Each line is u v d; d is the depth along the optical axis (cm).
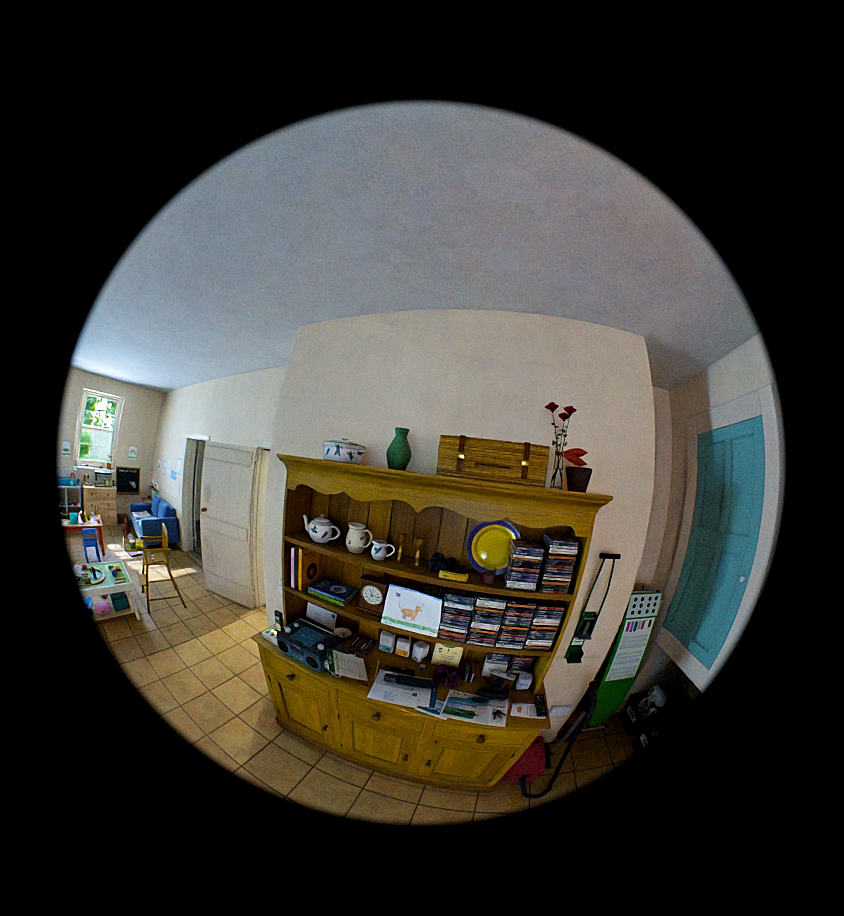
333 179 46.8
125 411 272.9
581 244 62.8
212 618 186.3
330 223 71.0
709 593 69.3
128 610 101.4
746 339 43.4
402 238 82.3
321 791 46.1
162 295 85.8
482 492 96.4
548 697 101.4
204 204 36.7
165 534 179.4
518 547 93.4
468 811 39.7
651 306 76.9
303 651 90.9
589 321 112.7
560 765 58.9
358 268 104.0
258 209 52.9
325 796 42.8
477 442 98.6
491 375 127.4
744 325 37.9
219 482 241.0
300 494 132.7
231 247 71.1
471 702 79.1
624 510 104.2
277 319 152.8
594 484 110.1
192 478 324.8
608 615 100.0
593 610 103.2
